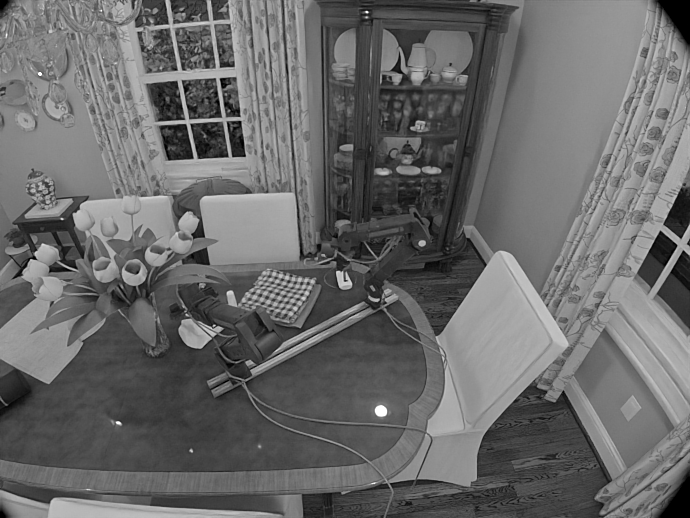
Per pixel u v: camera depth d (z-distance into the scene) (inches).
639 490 46.82
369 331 52.48
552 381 73.90
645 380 52.62
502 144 99.48
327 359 48.57
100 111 85.67
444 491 60.93
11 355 47.86
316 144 101.01
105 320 54.13
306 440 39.69
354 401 43.57
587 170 67.04
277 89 86.29
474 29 70.50
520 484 61.05
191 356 48.95
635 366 54.93
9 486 41.74
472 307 56.60
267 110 90.21
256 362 34.62
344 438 39.87
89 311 36.87
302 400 43.71
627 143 50.31
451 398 55.23
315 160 103.88
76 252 106.33
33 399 42.45
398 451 38.58
